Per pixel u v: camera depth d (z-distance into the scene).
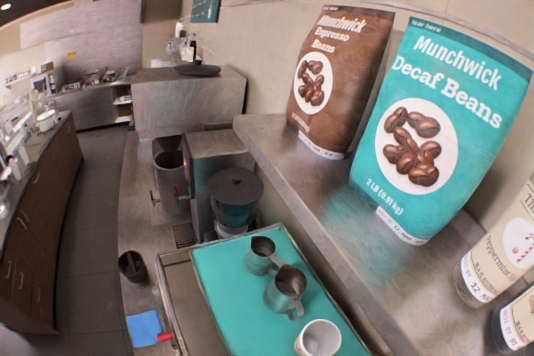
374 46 0.231
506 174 0.183
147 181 1.389
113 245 1.766
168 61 3.550
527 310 0.076
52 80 2.252
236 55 0.971
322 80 0.298
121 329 1.173
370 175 0.253
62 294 1.138
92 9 1.860
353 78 0.260
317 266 0.651
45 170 1.381
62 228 1.650
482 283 0.135
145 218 1.147
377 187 0.246
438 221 0.189
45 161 1.390
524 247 0.095
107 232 1.855
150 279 0.871
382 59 0.243
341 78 0.267
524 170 0.154
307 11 0.487
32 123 1.626
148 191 1.319
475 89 0.131
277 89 0.700
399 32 0.293
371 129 0.245
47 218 1.303
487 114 0.123
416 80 0.179
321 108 0.310
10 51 1.437
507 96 0.106
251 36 0.801
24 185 0.964
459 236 0.247
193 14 1.863
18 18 1.121
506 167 0.182
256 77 0.819
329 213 0.246
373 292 0.170
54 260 1.243
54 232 1.387
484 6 0.136
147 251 0.986
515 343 0.071
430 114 0.171
